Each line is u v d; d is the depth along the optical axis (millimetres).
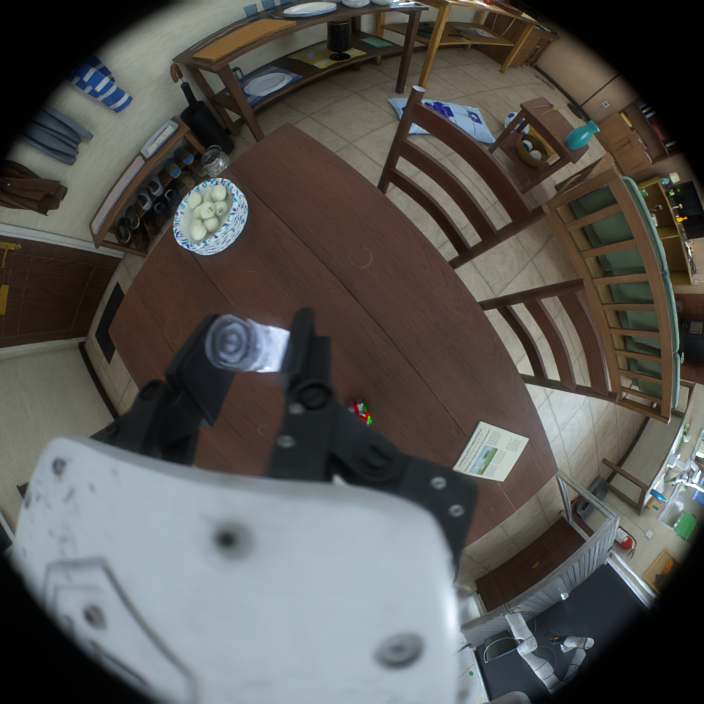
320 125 998
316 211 419
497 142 795
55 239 492
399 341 455
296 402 54
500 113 878
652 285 385
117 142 442
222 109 726
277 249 434
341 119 986
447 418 477
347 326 454
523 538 1460
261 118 982
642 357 612
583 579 572
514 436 476
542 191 993
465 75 801
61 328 911
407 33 358
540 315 455
